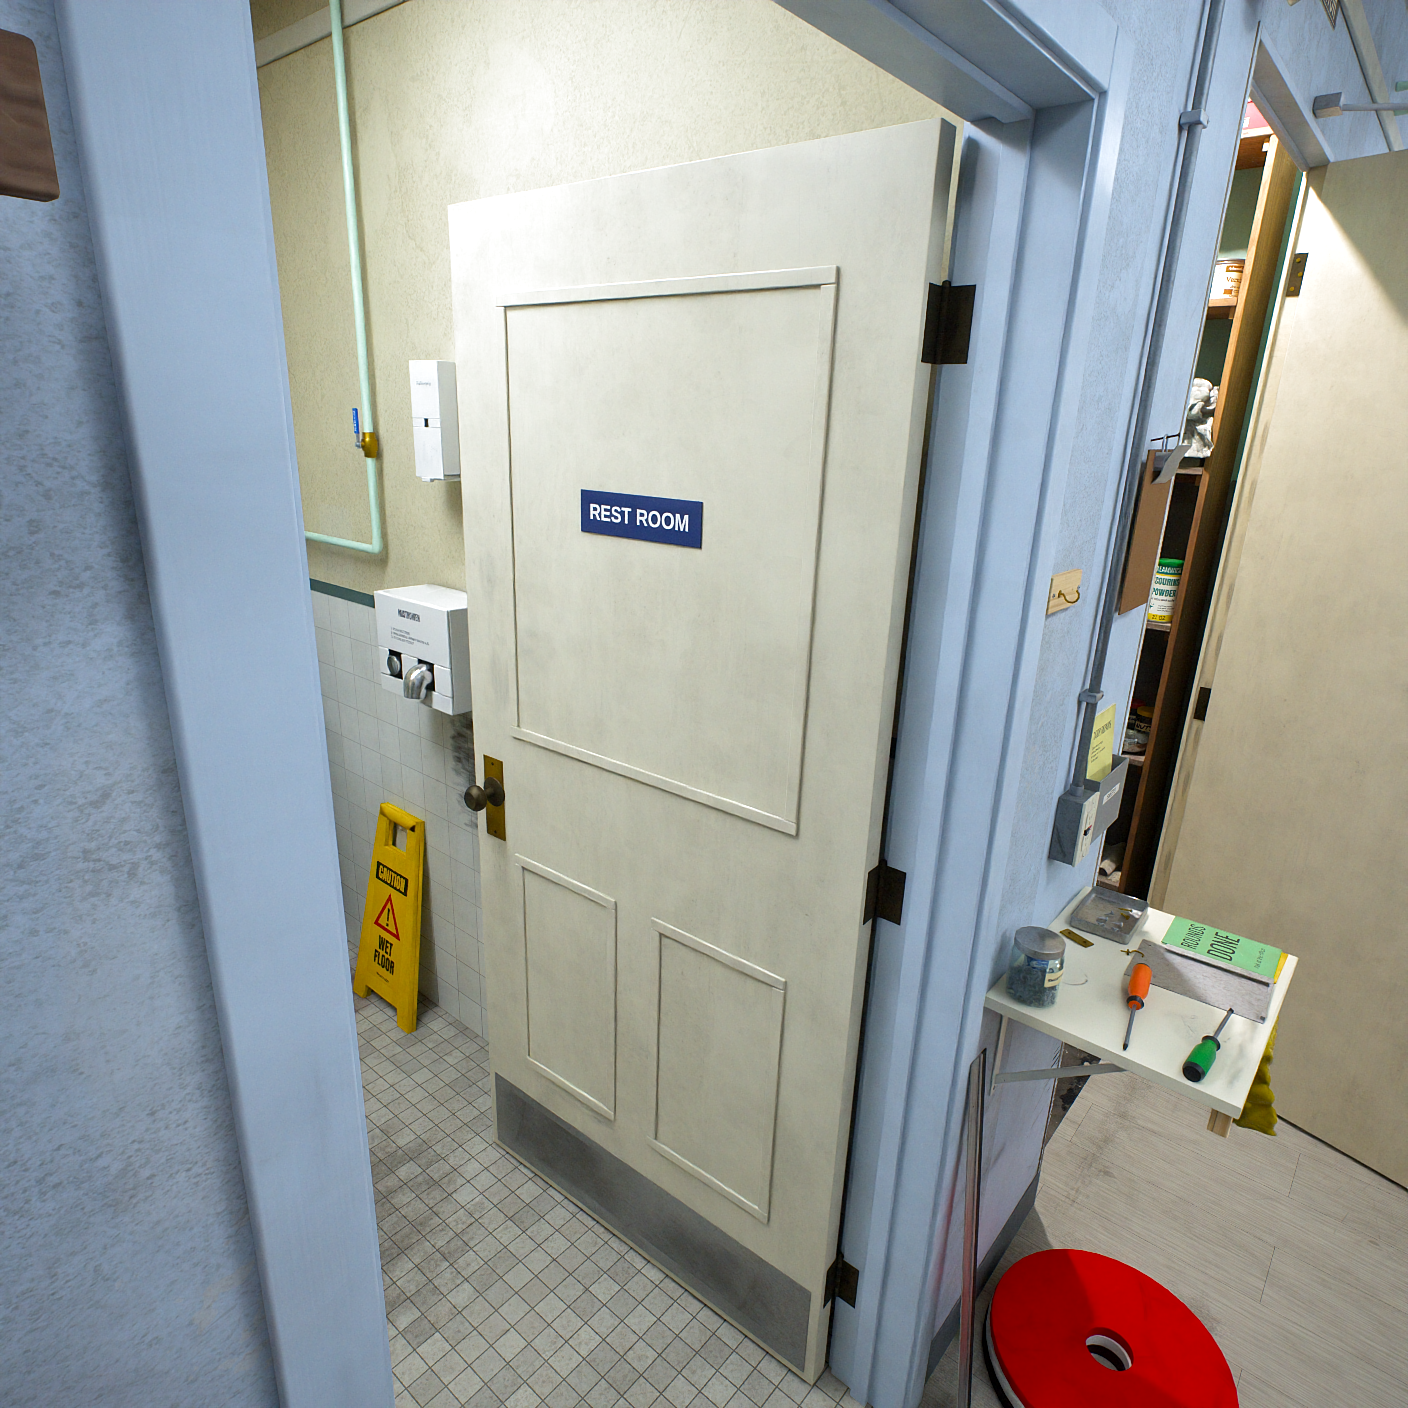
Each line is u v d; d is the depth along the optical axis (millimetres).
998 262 1050
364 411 2172
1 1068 370
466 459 1669
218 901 411
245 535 384
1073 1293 1789
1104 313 1134
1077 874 1691
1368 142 2268
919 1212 1461
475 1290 1825
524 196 1434
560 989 1866
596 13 1527
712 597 1381
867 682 1245
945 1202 1463
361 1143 508
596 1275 1866
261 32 2181
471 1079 2400
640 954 1680
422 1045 2522
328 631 2626
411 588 2134
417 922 2531
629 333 1365
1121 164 1065
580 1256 1907
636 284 1329
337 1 1914
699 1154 1705
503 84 1702
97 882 382
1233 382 2426
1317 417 2040
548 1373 1672
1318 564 2084
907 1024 1380
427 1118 2263
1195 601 2693
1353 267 1942
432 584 2191
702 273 1261
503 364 1542
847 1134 1508
